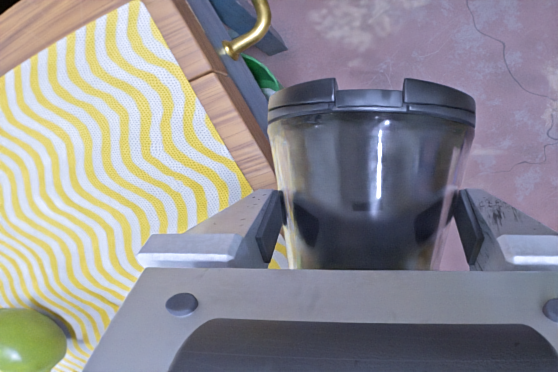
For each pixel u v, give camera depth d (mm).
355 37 817
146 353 62
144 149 206
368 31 807
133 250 242
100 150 210
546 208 975
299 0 783
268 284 74
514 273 72
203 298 72
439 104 97
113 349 63
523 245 82
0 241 251
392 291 71
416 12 774
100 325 278
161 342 64
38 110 200
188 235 93
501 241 85
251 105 249
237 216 109
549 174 930
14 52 184
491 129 892
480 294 68
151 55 181
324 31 816
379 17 788
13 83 192
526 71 812
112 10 171
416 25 789
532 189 955
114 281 257
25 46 182
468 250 109
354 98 94
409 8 771
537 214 987
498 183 958
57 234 242
